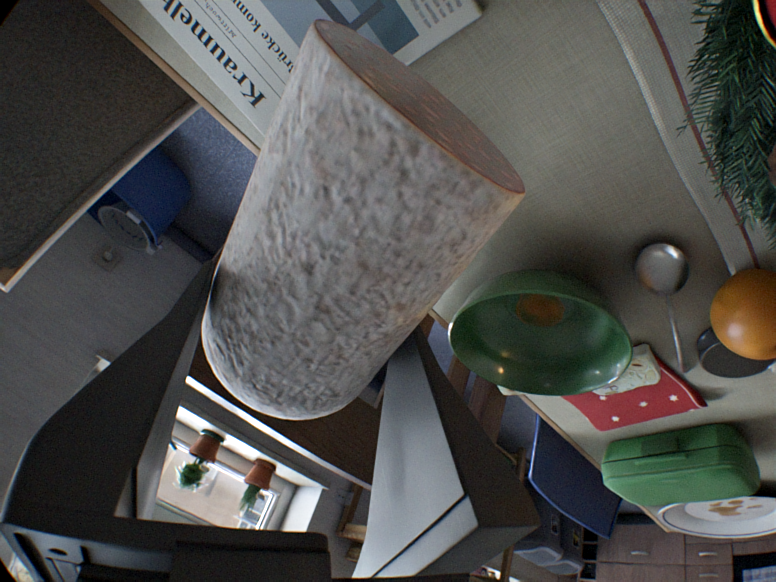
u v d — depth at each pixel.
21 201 0.320
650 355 0.401
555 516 2.638
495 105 0.275
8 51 0.311
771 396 0.410
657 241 0.316
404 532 0.121
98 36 0.377
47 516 0.059
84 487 0.065
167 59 0.313
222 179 1.460
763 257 0.292
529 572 2.760
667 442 0.501
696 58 0.214
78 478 0.066
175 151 1.417
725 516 0.678
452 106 0.125
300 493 1.983
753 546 2.119
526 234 0.349
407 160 0.080
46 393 1.265
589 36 0.226
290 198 0.093
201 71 0.314
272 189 0.097
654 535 2.594
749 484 0.446
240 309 0.115
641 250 0.317
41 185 0.333
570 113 0.264
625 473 0.526
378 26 0.249
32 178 0.328
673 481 0.484
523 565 2.736
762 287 0.271
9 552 1.133
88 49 0.369
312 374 0.120
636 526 2.715
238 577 0.067
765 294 0.268
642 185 0.286
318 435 0.400
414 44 0.252
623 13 0.210
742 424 0.463
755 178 0.206
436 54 0.260
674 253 0.315
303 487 1.999
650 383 0.418
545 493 0.650
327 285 0.100
